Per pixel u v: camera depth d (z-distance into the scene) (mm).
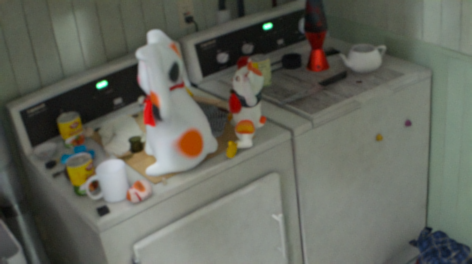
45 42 1986
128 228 1722
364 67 2267
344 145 2205
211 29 2341
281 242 2096
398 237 2704
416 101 2377
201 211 1853
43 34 1966
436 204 2728
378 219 2544
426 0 2229
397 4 2341
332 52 2472
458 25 2182
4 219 2170
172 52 1651
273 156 1993
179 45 2254
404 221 2682
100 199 1739
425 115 2456
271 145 1963
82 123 2087
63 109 2025
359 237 2507
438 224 2779
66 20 2003
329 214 2315
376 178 2416
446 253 2540
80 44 2087
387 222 2597
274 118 2070
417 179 2613
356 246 2520
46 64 2027
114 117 2162
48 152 1972
